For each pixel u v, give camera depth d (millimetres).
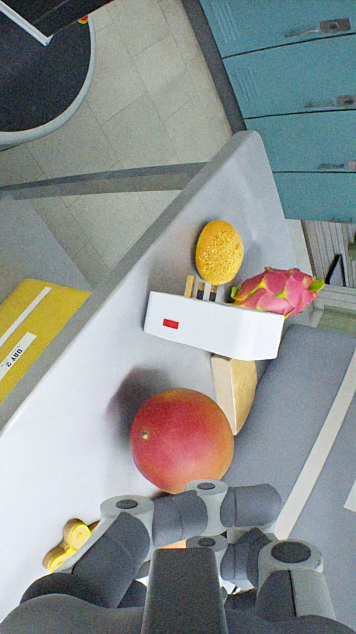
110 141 1391
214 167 455
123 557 120
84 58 946
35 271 1035
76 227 1363
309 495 478
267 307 487
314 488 482
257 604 131
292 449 532
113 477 411
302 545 156
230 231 435
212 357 504
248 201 509
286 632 79
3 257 956
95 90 1287
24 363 757
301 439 537
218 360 499
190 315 355
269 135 1783
